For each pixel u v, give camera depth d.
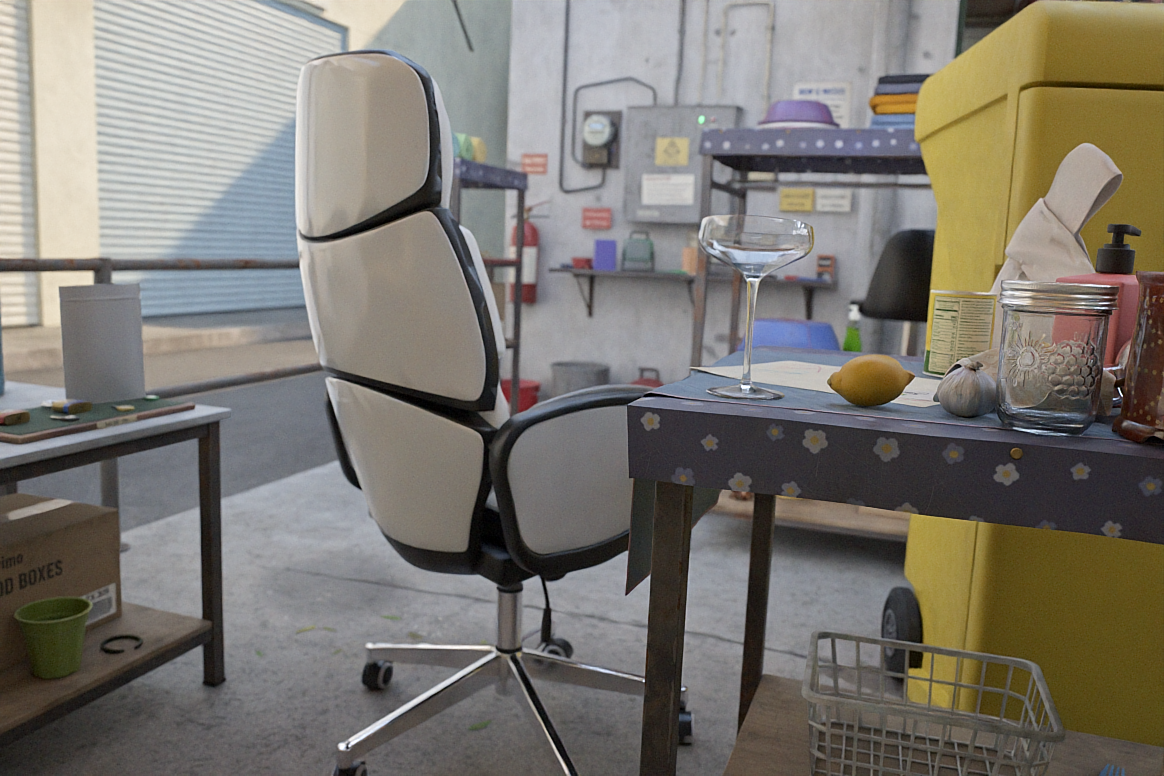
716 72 4.262
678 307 4.461
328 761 1.606
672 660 0.877
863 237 3.936
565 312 4.664
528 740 1.705
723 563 2.733
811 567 2.729
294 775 1.559
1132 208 1.398
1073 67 1.381
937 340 1.112
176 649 1.746
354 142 1.261
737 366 1.129
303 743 1.659
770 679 1.460
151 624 1.799
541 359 4.741
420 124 1.224
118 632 1.756
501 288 3.868
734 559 2.773
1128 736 1.499
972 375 0.819
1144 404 0.740
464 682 1.615
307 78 1.328
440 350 1.284
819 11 4.076
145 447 1.632
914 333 3.542
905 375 0.849
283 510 3.070
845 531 2.650
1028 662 1.249
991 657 1.266
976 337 1.092
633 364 4.574
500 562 1.382
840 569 2.722
